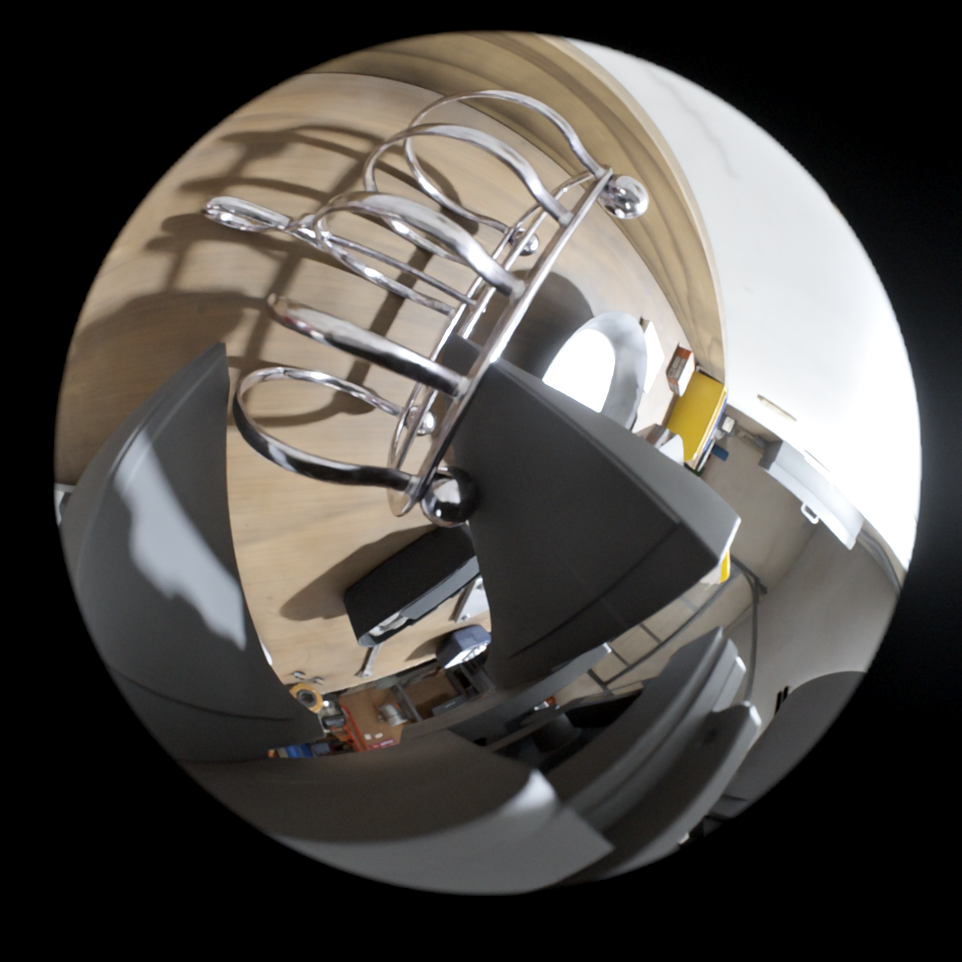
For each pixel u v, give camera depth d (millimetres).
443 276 104
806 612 792
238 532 100
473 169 73
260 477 98
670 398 390
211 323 54
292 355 85
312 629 170
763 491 1915
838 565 626
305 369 91
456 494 58
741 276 115
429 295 106
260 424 89
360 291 88
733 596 2088
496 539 63
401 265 61
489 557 67
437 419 147
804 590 1005
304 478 115
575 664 55
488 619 405
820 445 271
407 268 62
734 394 525
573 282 147
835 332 55
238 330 64
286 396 91
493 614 71
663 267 162
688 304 204
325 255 70
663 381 330
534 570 53
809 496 431
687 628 2515
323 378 96
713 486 2428
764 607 1612
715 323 203
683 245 113
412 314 107
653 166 54
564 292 148
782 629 1009
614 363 202
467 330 75
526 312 141
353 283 84
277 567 125
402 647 284
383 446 135
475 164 72
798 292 68
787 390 235
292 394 93
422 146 55
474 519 70
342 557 155
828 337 68
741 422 878
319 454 114
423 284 101
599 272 153
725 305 180
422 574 169
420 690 2911
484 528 67
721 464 2343
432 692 2936
